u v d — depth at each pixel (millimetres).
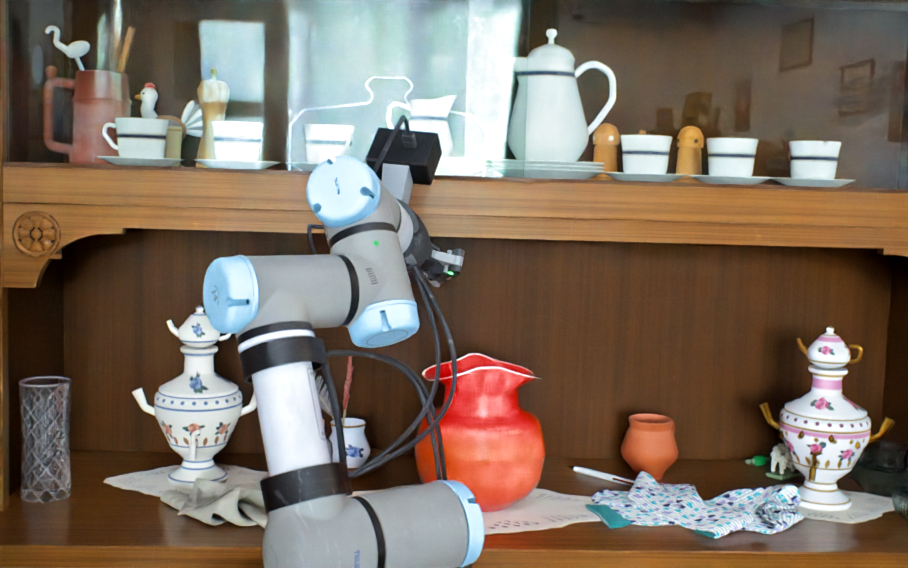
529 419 1437
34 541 1278
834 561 1326
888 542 1369
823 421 1469
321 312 885
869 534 1399
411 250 1048
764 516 1404
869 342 1750
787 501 1457
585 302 1715
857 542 1366
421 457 1427
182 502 1398
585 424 1734
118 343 1676
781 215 1411
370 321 907
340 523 811
